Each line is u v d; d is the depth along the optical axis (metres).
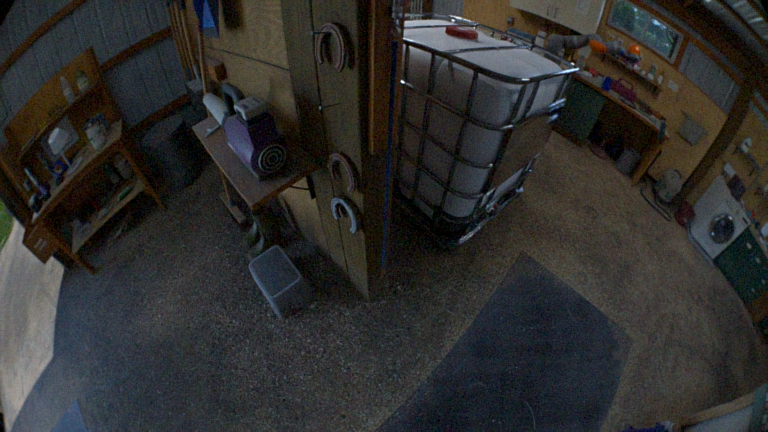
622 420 0.941
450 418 1.114
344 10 0.394
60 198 0.902
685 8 0.800
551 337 1.368
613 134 2.597
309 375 1.236
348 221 0.985
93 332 1.092
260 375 1.204
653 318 1.364
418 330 1.420
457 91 0.994
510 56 1.090
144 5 1.016
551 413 1.076
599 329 1.370
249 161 0.692
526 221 1.925
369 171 0.740
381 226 1.019
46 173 0.887
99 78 0.979
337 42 0.440
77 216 1.248
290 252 1.692
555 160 2.459
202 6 0.636
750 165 0.946
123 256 1.544
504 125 0.974
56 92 0.689
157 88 1.654
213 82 1.290
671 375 1.031
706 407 0.685
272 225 1.546
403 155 1.484
